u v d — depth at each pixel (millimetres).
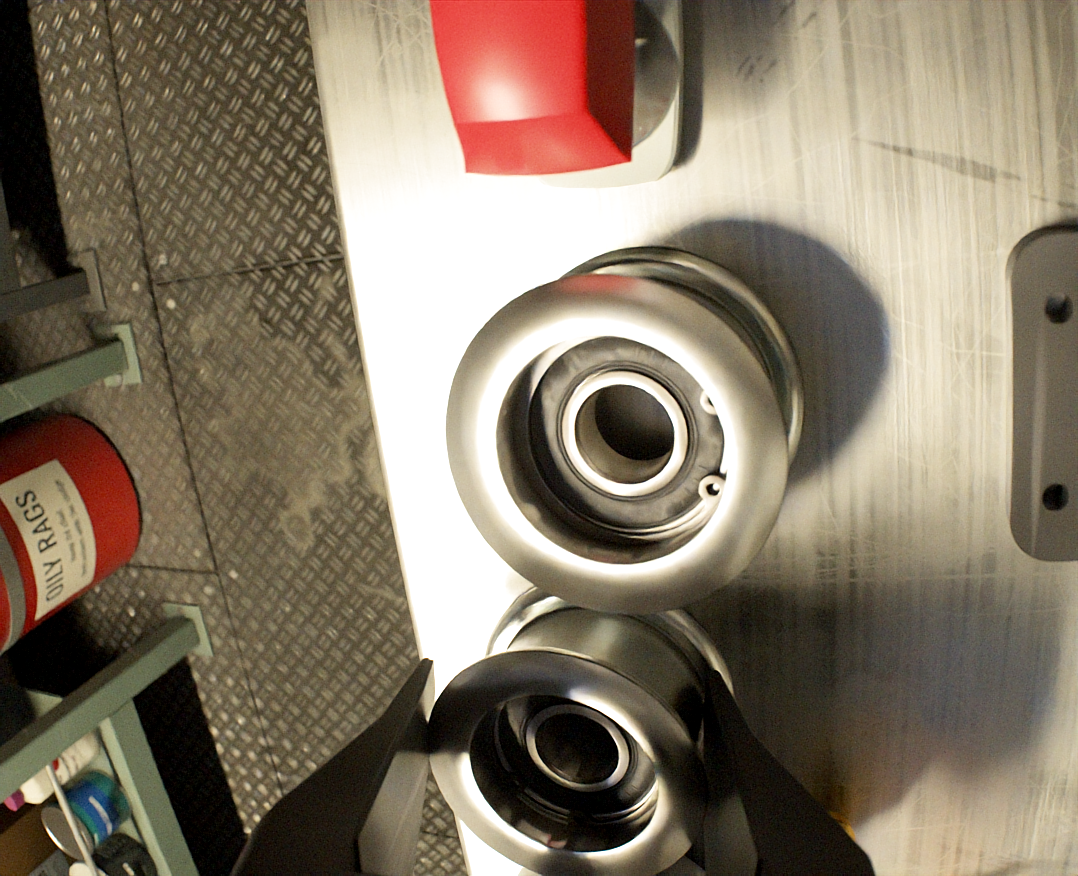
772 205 194
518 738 232
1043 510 183
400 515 254
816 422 206
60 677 1834
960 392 192
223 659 1610
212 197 1313
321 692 1546
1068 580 195
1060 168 170
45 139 1396
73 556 1405
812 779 235
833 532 212
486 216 218
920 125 178
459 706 219
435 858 1588
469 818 230
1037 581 198
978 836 223
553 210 212
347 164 226
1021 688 207
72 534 1400
